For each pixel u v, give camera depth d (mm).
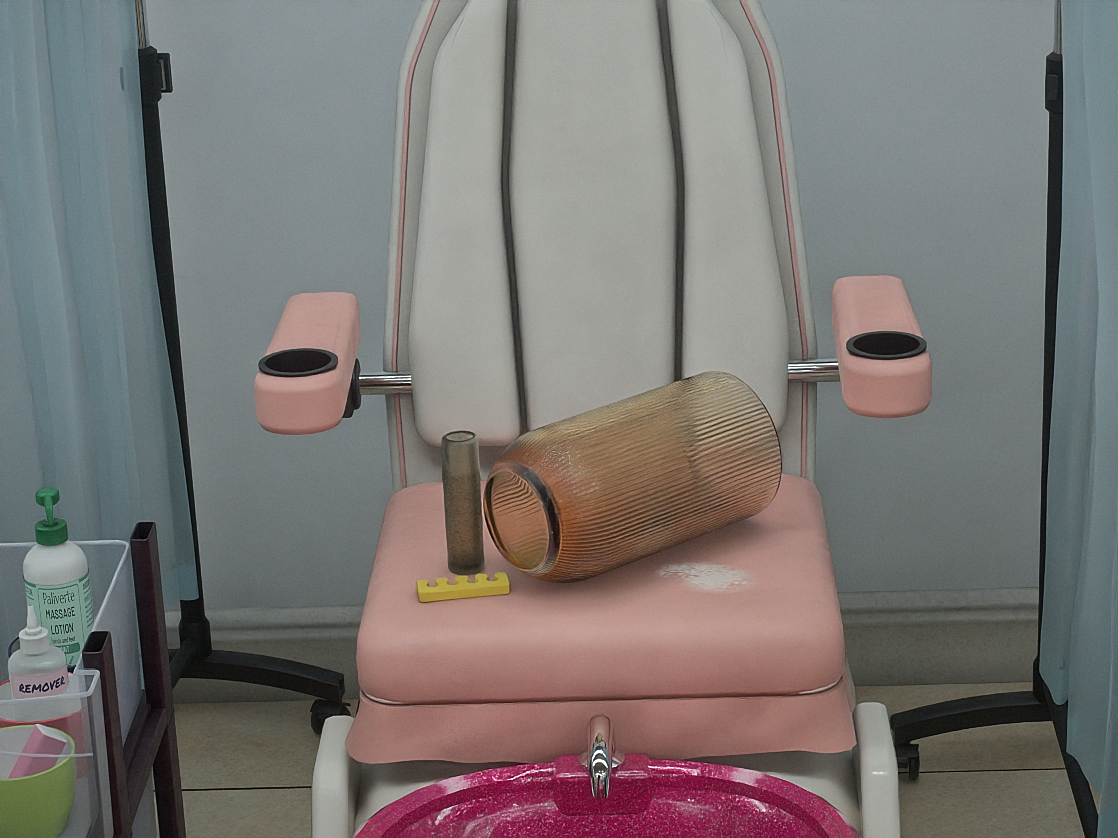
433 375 3192
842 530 3786
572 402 3202
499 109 3136
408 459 3271
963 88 3569
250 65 3579
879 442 3740
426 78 3174
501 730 2855
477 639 2832
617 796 2815
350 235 3655
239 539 3809
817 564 2958
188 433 3757
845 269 3657
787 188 3188
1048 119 3581
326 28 3560
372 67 3576
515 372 3209
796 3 3536
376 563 3025
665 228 3160
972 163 3603
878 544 3792
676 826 2819
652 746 2854
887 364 2821
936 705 3583
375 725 2860
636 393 3198
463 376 3190
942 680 3844
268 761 3710
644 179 3145
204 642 3758
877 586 3813
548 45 3115
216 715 3844
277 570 3824
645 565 2956
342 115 3599
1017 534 3782
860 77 3567
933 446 3740
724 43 3102
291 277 3677
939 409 3722
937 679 3844
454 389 3194
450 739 2858
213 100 3596
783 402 3199
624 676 2832
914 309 3674
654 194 3149
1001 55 3553
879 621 3812
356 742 2882
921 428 3732
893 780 2857
